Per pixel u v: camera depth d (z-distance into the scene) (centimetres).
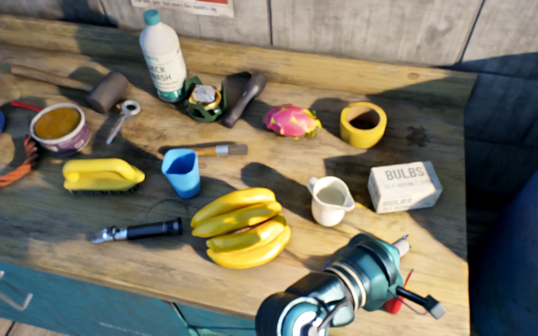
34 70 113.8
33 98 112.0
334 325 47.7
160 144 101.2
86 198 93.0
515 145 117.7
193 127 103.9
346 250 55.8
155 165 97.5
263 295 78.8
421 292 78.0
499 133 115.2
